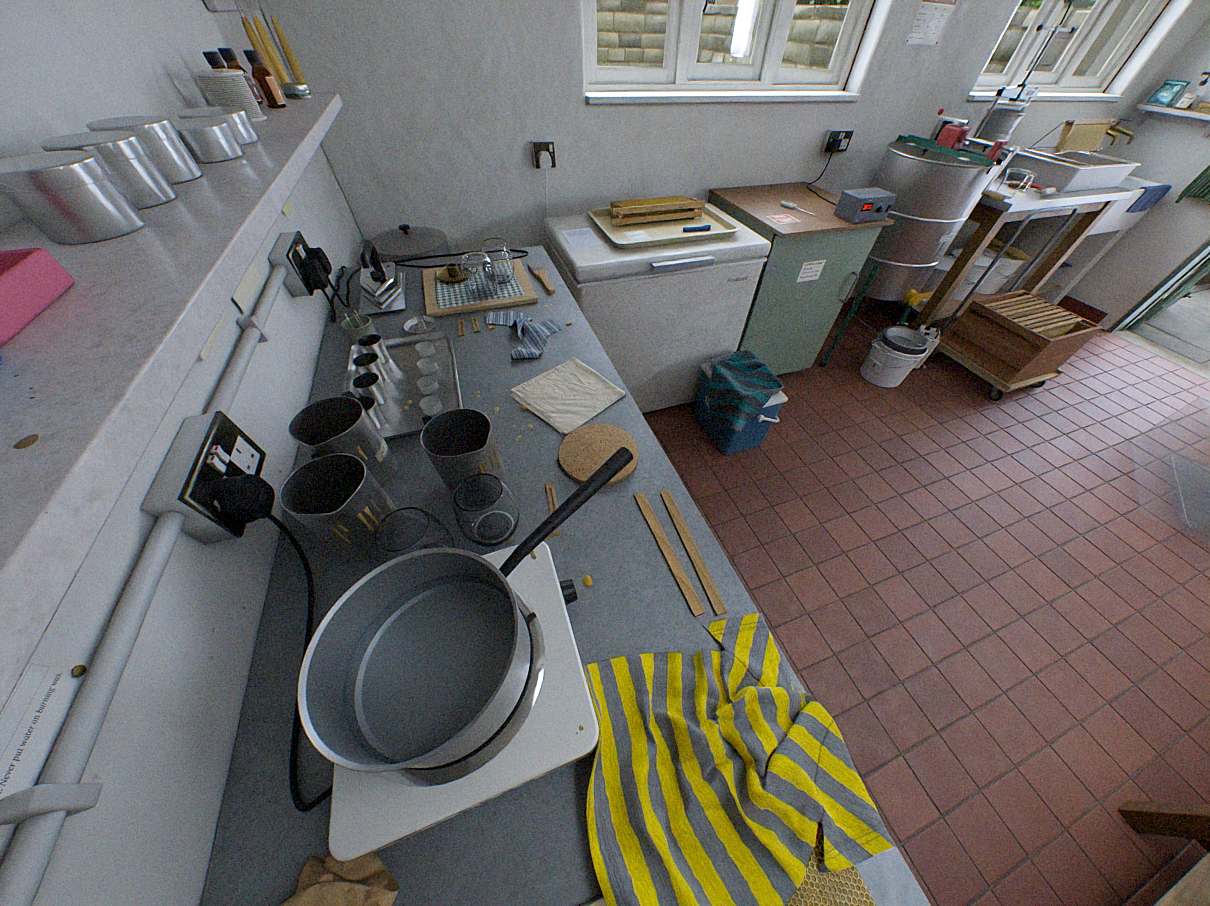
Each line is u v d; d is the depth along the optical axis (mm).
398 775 348
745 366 1810
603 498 644
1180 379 2481
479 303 1028
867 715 1215
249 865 358
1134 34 2218
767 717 434
